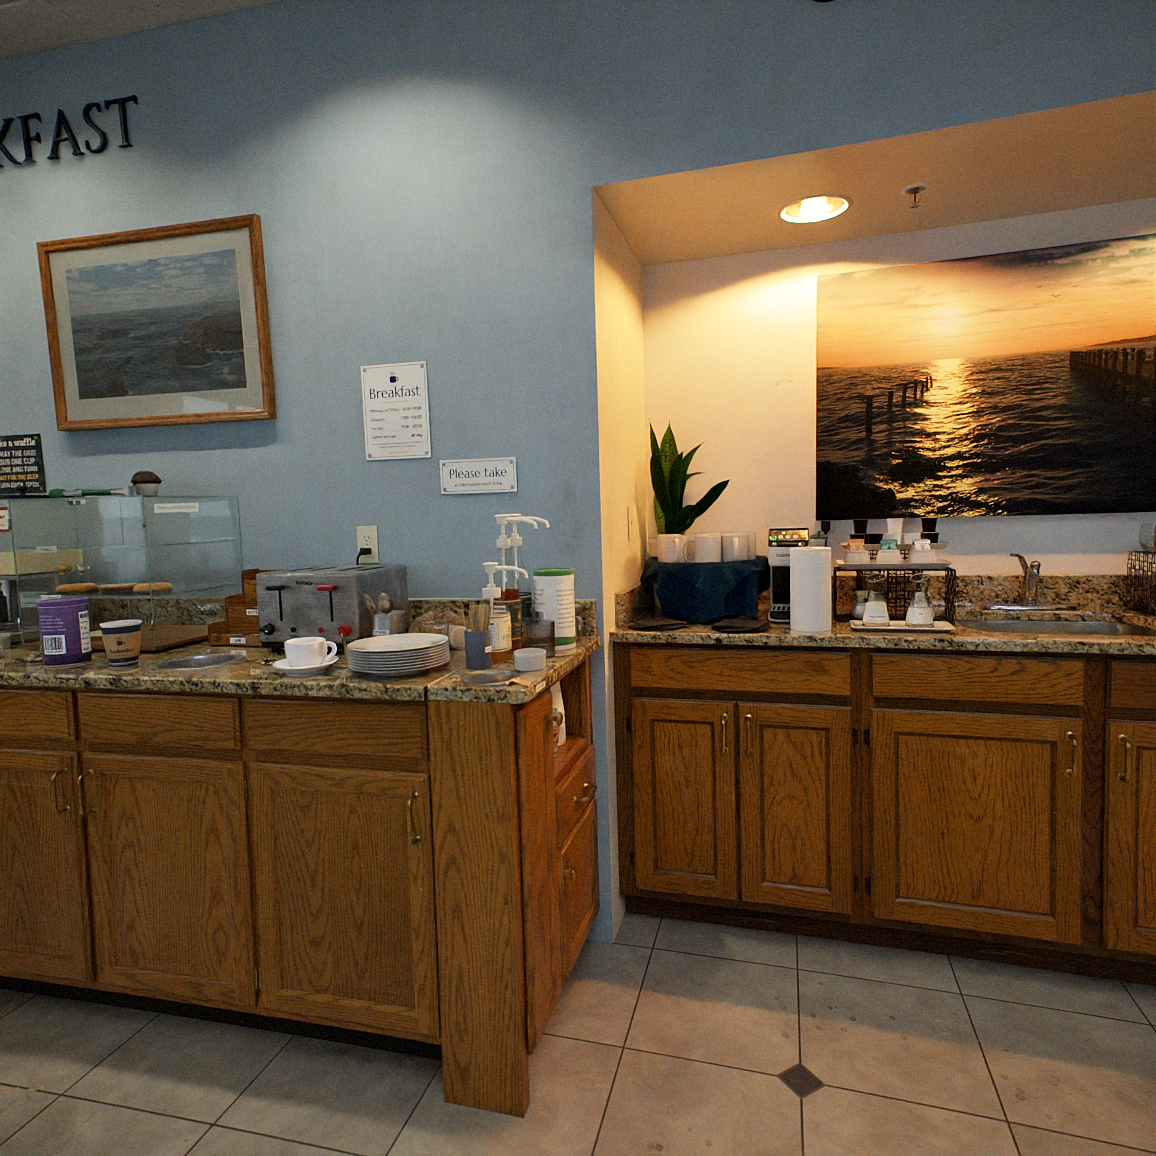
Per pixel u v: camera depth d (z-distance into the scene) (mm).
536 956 1620
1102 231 2312
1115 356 2300
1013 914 1973
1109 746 1877
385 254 2191
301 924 1725
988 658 1931
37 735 1882
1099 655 1879
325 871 1694
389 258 2189
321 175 2222
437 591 2250
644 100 1957
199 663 1985
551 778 1725
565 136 2020
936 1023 1852
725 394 2649
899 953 2128
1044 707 1922
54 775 1840
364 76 2157
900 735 2011
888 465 2493
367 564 2305
